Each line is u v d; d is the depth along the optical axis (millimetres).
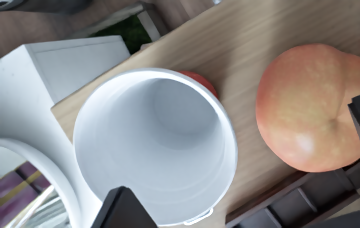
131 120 237
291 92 209
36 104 488
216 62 275
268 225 287
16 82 483
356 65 216
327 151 209
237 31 270
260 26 270
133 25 915
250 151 286
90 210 515
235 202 294
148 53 274
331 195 282
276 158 287
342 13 267
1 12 1055
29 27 1063
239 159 288
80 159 177
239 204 294
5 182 415
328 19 268
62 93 522
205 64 275
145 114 261
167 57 274
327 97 203
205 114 280
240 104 280
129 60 275
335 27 269
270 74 229
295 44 271
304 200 282
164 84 277
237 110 281
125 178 201
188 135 279
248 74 276
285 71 219
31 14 1056
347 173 251
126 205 130
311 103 204
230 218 284
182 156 247
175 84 277
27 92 485
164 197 198
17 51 475
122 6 1050
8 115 492
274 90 219
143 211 139
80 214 506
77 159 174
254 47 272
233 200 294
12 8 722
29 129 495
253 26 270
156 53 274
